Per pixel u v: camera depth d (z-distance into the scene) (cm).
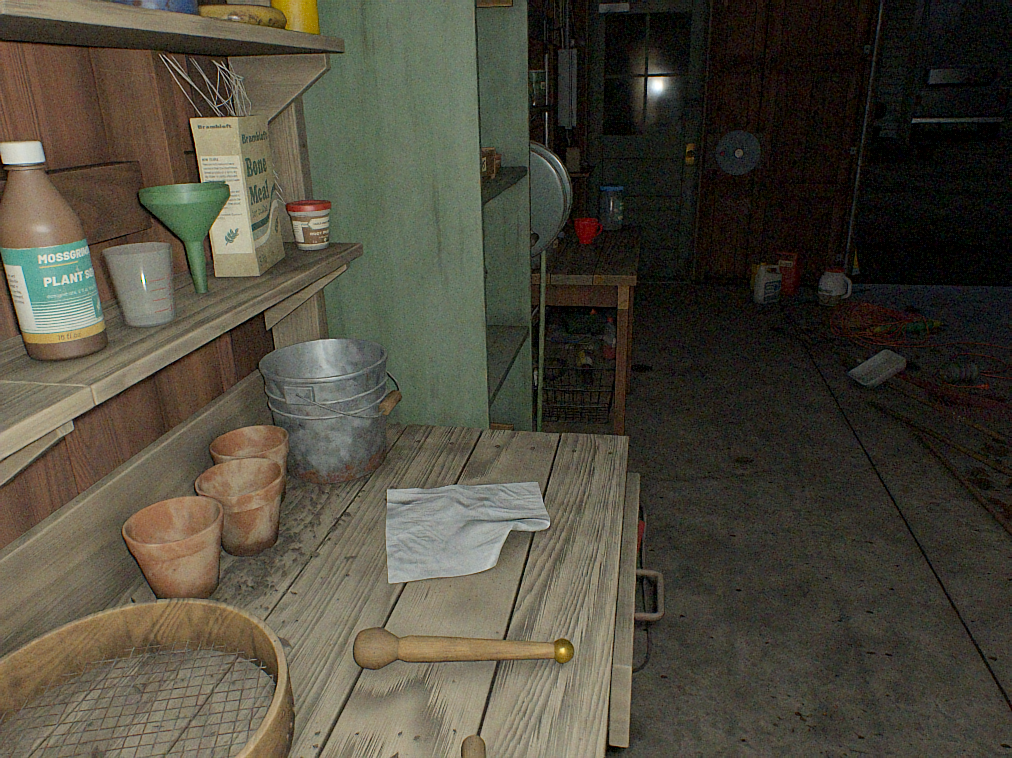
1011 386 375.1
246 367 141.6
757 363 414.8
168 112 101.3
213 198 86.7
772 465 303.4
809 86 528.9
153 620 81.5
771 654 202.9
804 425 338.2
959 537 252.6
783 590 228.4
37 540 79.5
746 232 571.1
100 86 100.1
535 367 315.1
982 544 248.4
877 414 347.4
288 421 114.5
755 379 392.4
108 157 103.6
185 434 104.5
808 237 557.7
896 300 527.2
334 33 121.0
